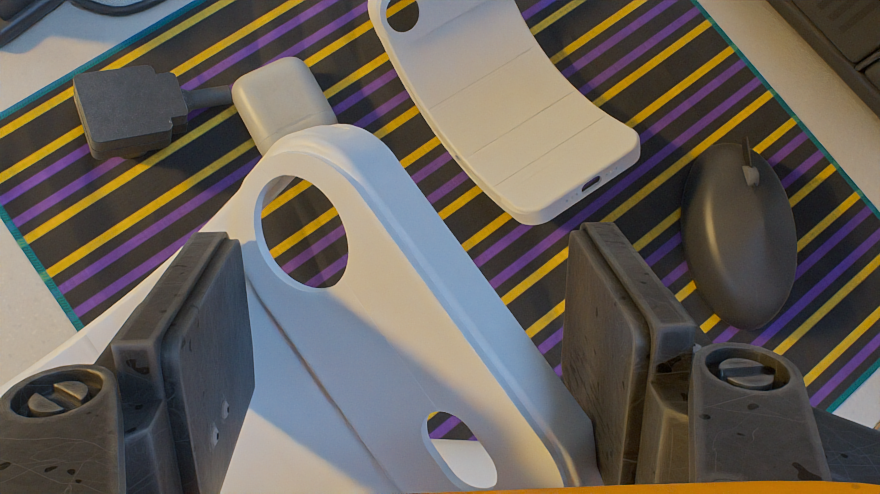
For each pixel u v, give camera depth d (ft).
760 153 1.365
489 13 1.296
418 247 0.352
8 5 1.199
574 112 1.266
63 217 1.185
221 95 1.210
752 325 1.232
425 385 0.368
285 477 0.426
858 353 1.294
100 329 0.440
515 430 0.345
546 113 1.272
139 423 0.270
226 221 0.410
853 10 1.292
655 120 1.355
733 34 1.424
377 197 0.353
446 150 1.292
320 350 0.398
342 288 0.377
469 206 1.272
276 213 1.228
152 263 1.184
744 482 0.182
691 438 0.246
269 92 1.203
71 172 1.204
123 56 1.262
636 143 1.179
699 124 1.365
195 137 1.243
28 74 1.237
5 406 0.250
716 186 1.236
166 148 1.232
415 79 1.263
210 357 0.330
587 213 1.295
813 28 1.393
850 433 0.262
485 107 1.279
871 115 1.418
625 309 0.308
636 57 1.382
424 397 0.371
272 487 0.428
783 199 1.242
